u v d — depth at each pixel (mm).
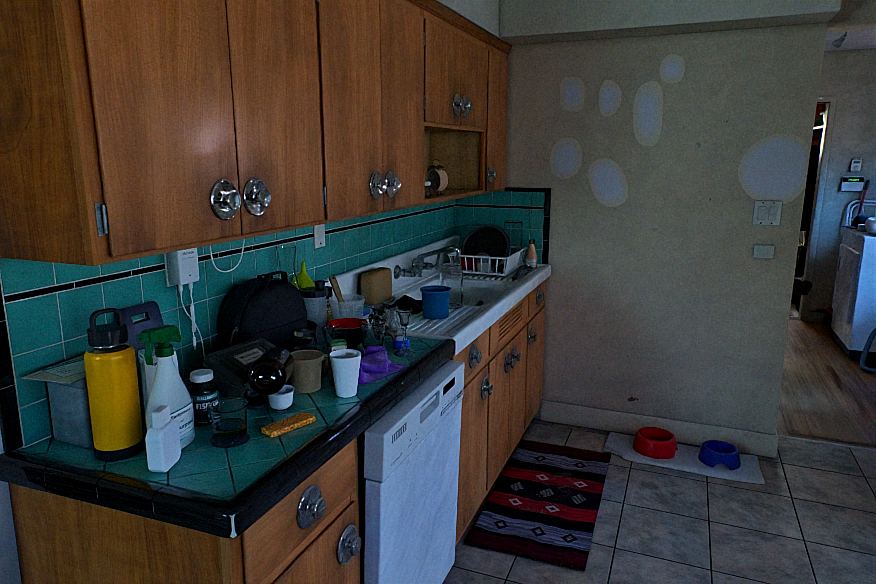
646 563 2415
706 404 3344
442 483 2002
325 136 1750
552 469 3105
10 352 1293
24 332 1314
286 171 1594
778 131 2987
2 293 1268
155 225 1219
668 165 3186
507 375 2848
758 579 2337
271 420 1470
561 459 3207
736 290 3183
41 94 1080
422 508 1853
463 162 3170
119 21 1114
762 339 3184
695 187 3161
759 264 3123
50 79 1066
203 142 1320
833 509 2799
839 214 5658
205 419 1429
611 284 3403
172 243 1262
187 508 1117
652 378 3420
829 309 5729
